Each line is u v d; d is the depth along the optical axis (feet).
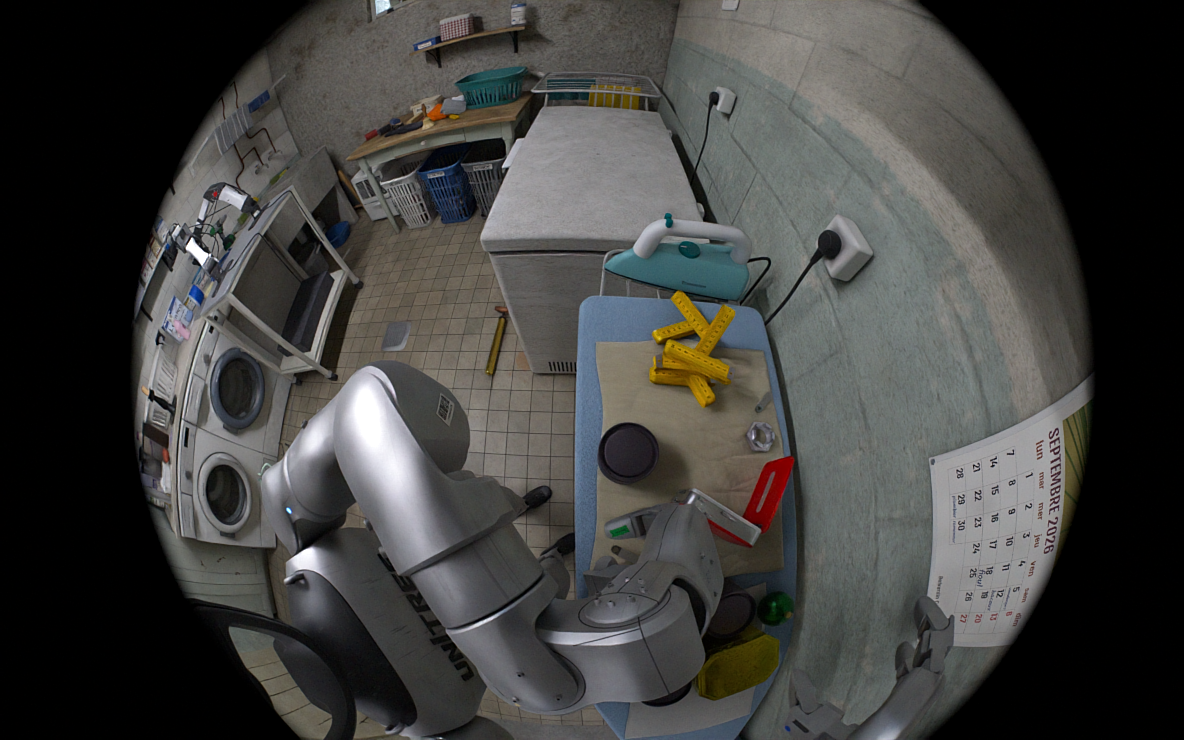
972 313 0.485
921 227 0.660
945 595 0.355
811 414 1.514
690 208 2.288
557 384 4.513
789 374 1.762
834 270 1.130
